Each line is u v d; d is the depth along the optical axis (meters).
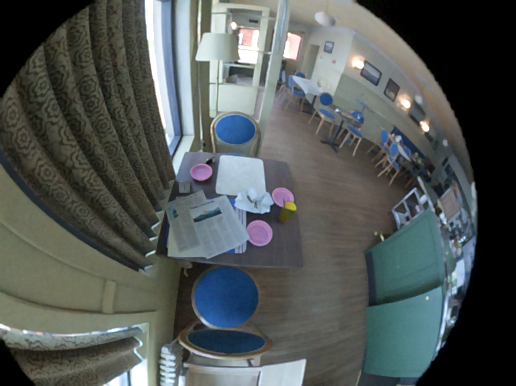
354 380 0.712
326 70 2.343
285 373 0.449
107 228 0.443
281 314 1.234
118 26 0.143
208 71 1.073
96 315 0.307
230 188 0.902
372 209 1.852
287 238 0.782
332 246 1.554
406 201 1.450
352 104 2.420
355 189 2.005
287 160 2.133
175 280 1.222
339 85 2.138
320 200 1.838
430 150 1.855
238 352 0.454
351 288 1.320
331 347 1.025
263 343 0.534
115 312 0.416
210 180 0.927
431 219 0.533
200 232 0.771
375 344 0.763
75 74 0.161
